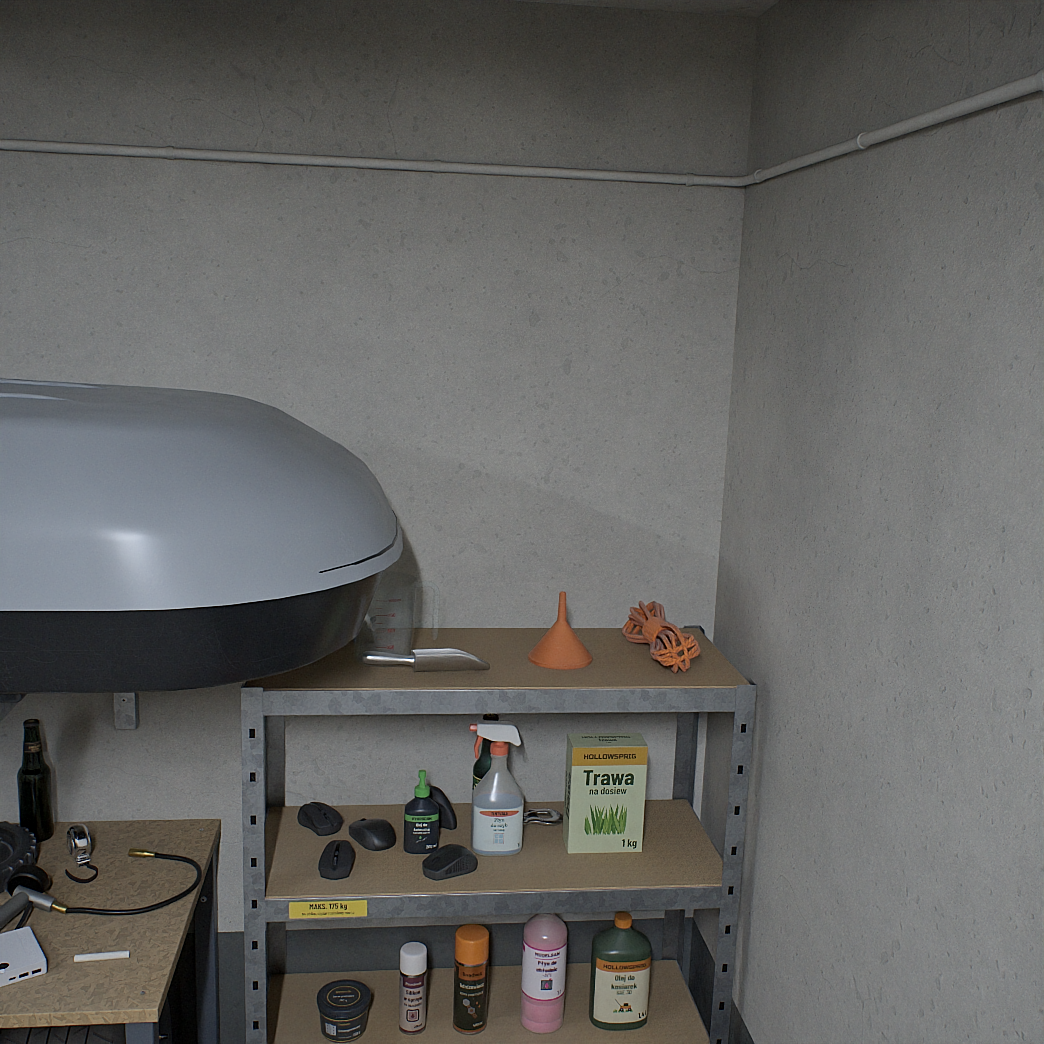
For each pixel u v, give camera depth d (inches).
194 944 86.85
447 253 80.43
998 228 47.61
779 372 74.27
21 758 84.10
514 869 78.36
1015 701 45.88
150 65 75.68
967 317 50.08
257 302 79.56
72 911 72.34
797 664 70.35
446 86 78.17
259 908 73.48
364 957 90.64
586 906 76.34
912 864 54.67
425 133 78.62
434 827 79.80
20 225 76.72
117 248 77.75
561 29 78.31
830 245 65.87
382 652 74.42
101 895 75.06
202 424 56.37
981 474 48.73
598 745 79.73
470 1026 82.77
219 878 87.85
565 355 82.88
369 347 81.10
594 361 83.22
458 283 80.94
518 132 79.35
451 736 87.77
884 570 58.16
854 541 61.96
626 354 83.40
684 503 86.22
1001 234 47.37
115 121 76.12
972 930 49.01
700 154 81.13
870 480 59.99
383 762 87.54
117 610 49.75
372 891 74.76
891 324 57.70
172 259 78.31
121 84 75.71
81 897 74.72
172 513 50.81
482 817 79.43
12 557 49.12
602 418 84.15
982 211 48.92
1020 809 45.42
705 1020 89.41
